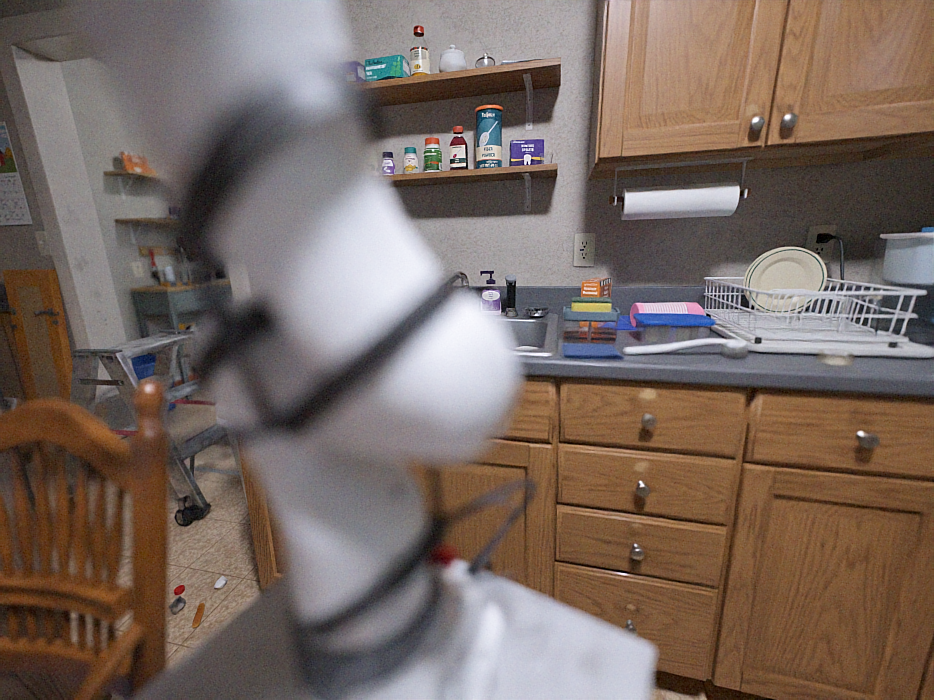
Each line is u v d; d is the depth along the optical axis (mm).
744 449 852
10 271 2030
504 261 1476
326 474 293
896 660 867
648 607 976
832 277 1253
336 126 194
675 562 933
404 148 1384
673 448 873
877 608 853
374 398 214
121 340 2193
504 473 988
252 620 465
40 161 1851
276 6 166
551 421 929
